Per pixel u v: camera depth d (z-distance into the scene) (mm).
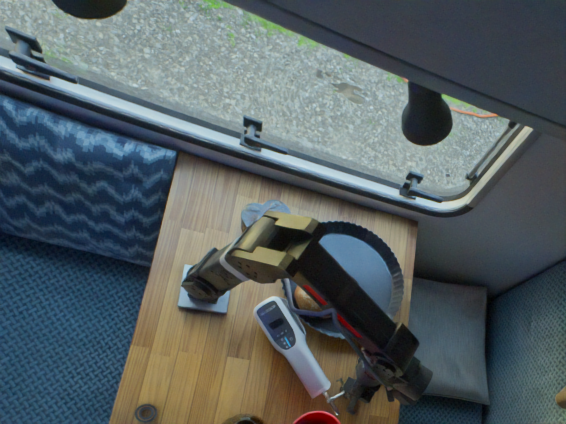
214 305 949
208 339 941
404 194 1111
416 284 1376
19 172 954
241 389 943
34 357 1067
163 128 946
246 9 376
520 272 1417
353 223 1078
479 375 1375
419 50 385
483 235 1227
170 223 963
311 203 1084
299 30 386
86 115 943
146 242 1089
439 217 1162
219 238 991
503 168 959
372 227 1128
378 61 405
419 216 1166
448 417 1393
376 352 738
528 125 460
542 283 1329
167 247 951
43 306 1096
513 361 1392
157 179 987
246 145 995
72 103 910
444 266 1421
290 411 968
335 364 1024
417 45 380
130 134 979
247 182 1039
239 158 1005
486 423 1451
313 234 606
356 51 398
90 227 1051
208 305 945
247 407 940
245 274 657
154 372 895
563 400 1059
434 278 1510
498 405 1410
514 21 348
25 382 1052
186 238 968
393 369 741
